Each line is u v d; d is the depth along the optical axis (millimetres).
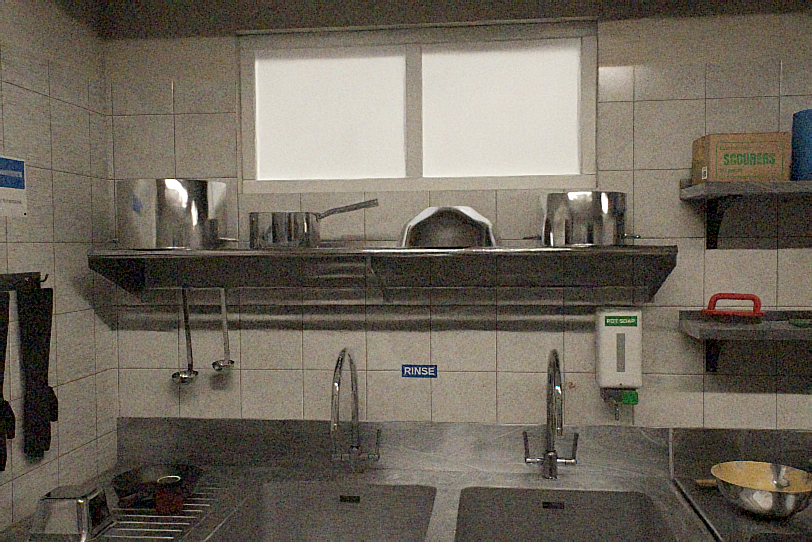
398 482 2176
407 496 2160
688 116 2185
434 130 2327
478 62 2305
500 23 2268
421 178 2317
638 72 2196
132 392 2404
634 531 2089
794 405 2182
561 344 2249
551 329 2251
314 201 2316
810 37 2142
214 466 2353
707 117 2180
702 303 2200
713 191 1936
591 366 2241
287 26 2306
